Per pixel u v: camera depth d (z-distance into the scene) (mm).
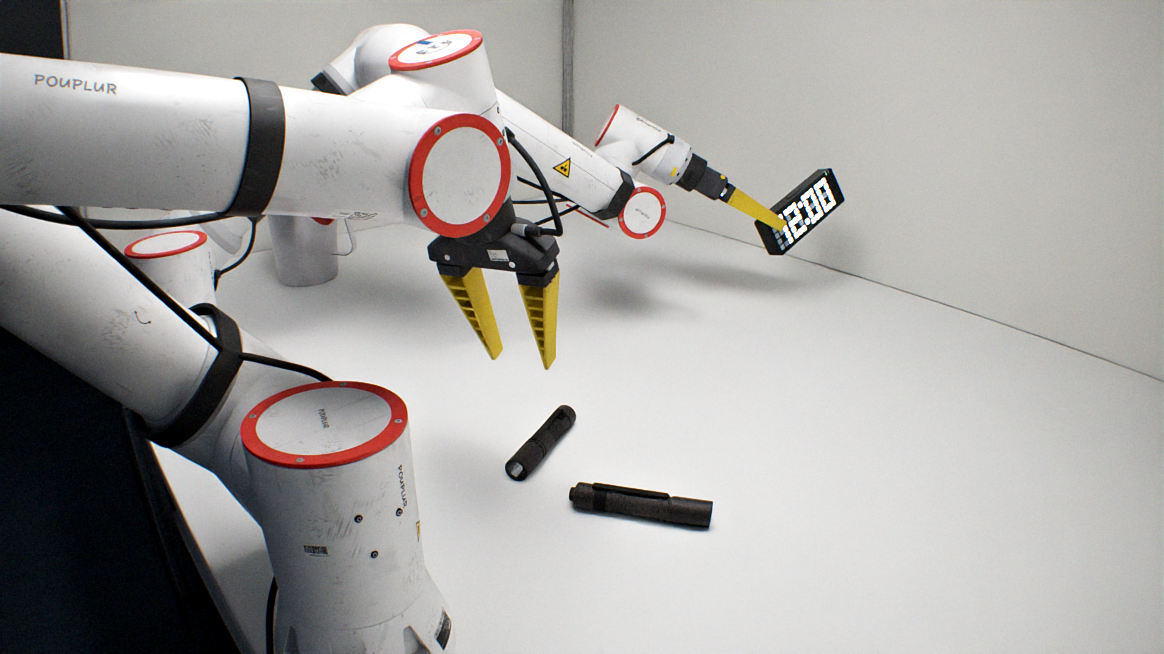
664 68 1729
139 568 1720
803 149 1497
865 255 1445
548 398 993
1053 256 1143
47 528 1812
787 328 1219
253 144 378
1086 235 1087
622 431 917
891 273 1409
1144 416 918
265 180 391
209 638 1529
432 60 572
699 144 1707
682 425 931
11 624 1449
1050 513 731
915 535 716
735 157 1638
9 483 1988
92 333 453
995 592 625
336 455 462
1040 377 1046
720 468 842
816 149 1473
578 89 1975
